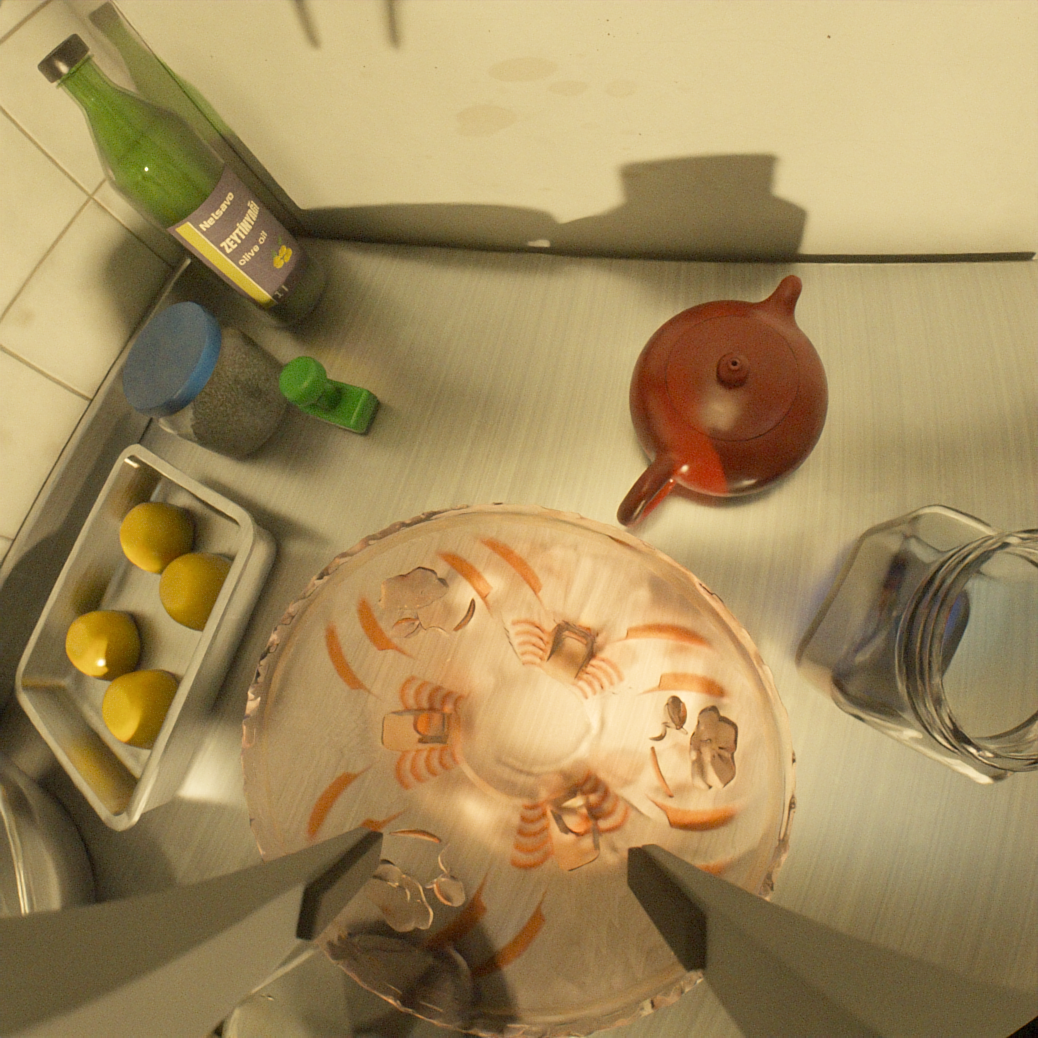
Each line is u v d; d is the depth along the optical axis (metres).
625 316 0.308
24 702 0.192
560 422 0.278
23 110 0.343
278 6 0.285
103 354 0.393
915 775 0.071
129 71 0.407
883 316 0.224
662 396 0.213
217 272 0.368
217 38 0.328
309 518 0.293
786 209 0.257
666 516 0.215
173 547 0.286
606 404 0.274
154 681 0.211
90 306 0.387
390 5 0.257
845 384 0.213
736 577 0.178
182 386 0.295
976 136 0.168
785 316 0.212
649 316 0.300
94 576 0.283
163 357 0.323
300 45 0.305
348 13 0.272
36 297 0.346
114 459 0.372
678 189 0.281
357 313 0.406
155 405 0.292
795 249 0.278
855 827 0.068
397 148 0.350
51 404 0.345
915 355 0.200
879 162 0.207
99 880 0.113
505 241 0.393
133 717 0.182
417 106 0.310
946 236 0.216
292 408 0.364
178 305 0.356
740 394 0.192
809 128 0.213
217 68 0.355
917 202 0.211
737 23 0.192
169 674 0.226
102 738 0.193
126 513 0.320
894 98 0.180
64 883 0.091
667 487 0.215
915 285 0.223
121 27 0.360
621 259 0.339
